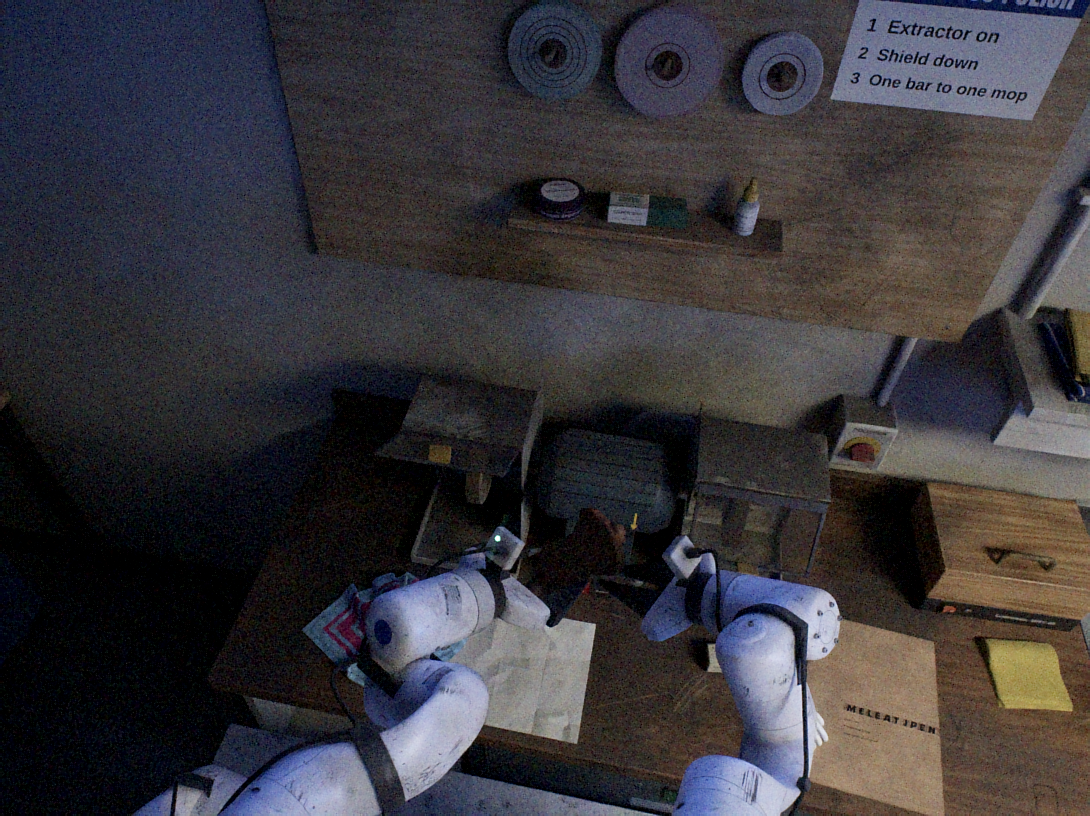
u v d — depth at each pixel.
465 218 1.316
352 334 1.591
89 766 2.110
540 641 1.401
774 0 0.996
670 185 1.202
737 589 0.892
